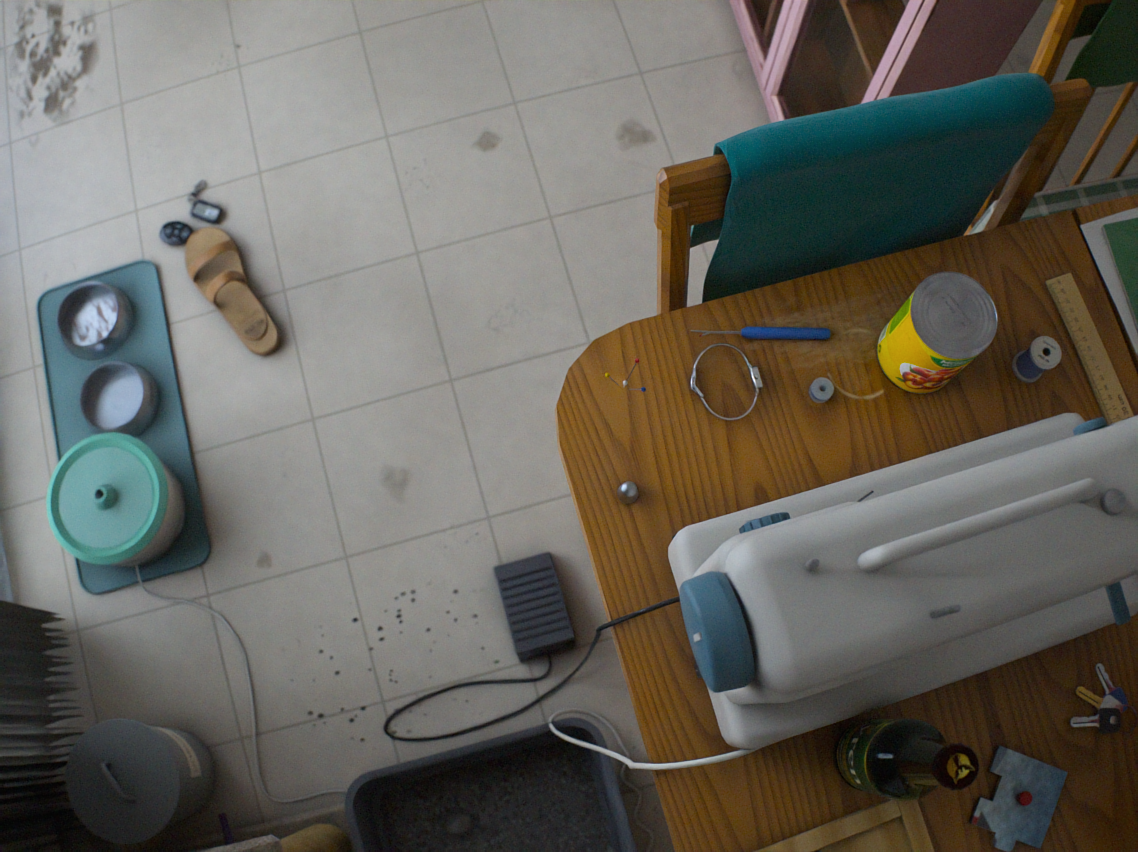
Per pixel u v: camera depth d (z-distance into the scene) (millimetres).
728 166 834
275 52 1878
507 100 1853
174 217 1806
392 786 1560
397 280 1778
